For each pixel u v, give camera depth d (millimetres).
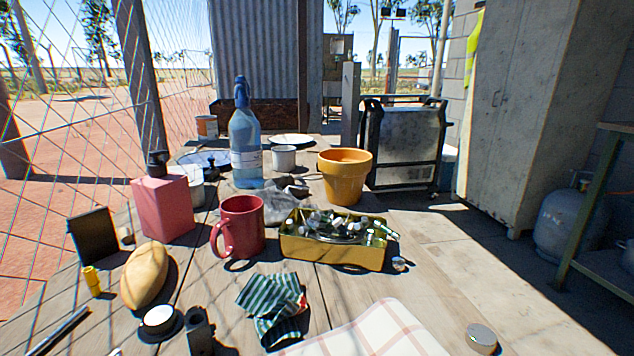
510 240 1951
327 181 731
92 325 396
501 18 1910
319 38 2957
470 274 1621
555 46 1572
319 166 728
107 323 399
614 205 1682
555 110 1642
